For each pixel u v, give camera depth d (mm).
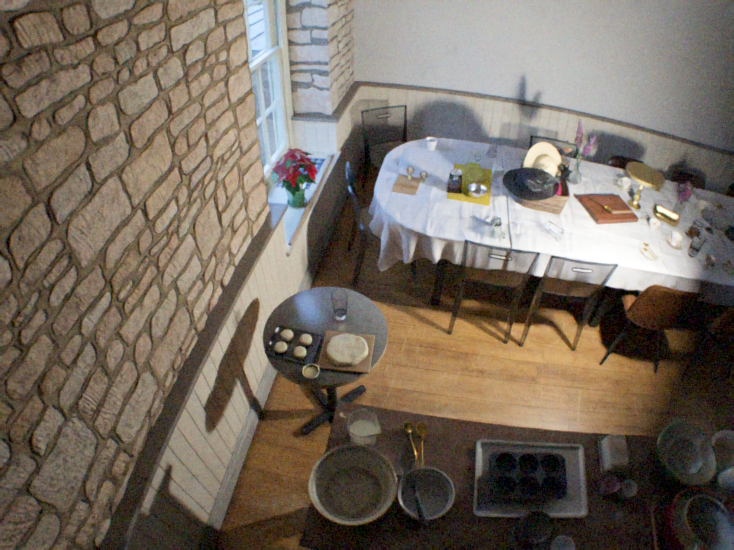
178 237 1644
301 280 3242
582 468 1440
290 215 3072
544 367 2910
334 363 1980
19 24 743
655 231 2822
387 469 1376
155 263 1511
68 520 1064
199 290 1878
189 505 1792
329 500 1355
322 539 1297
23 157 829
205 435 1940
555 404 2698
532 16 3337
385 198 2993
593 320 3104
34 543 939
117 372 1333
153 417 1580
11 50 738
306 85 3374
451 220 2829
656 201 3114
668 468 1393
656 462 1356
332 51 3242
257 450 2481
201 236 1825
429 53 3815
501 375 2873
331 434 1582
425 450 1537
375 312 2221
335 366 1976
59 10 822
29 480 924
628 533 1244
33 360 936
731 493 1203
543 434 1566
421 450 1527
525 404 2708
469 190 2968
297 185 3125
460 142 3611
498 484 1428
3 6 711
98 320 1218
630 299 2732
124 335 1366
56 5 812
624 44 3264
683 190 2844
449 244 2743
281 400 2734
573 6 3165
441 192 3058
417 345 3056
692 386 2715
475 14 3454
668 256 2626
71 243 1060
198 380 1835
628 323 2740
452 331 3144
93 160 1090
